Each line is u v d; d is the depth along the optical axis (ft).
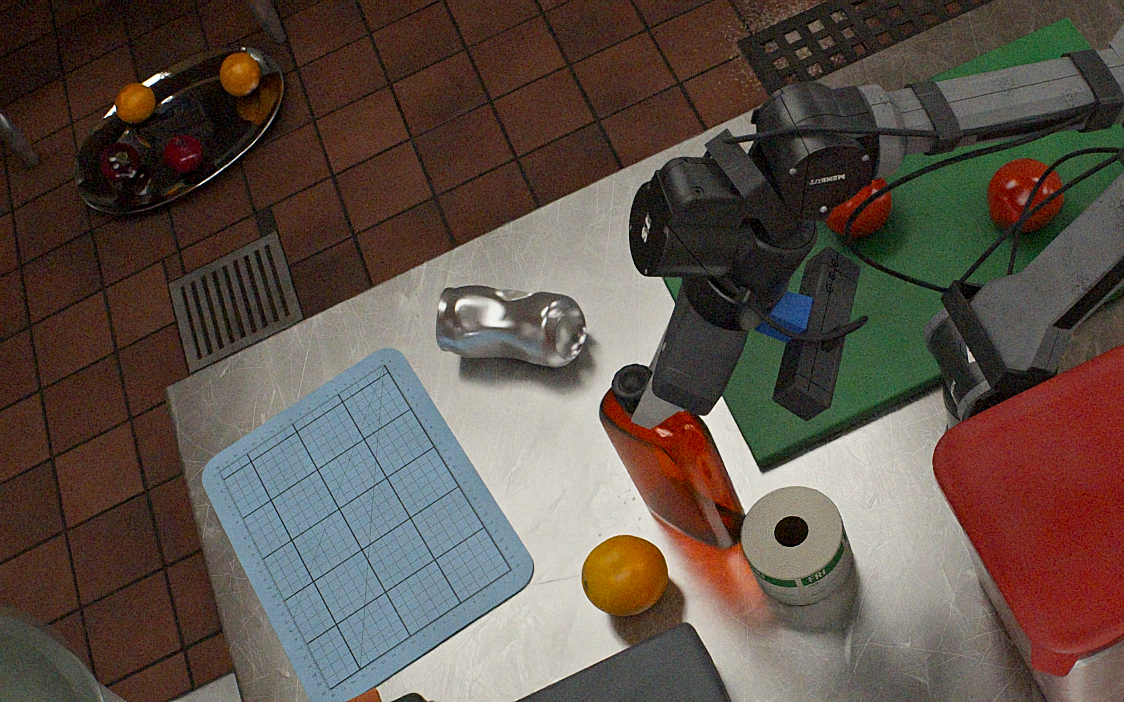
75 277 9.386
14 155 10.084
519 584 4.315
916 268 4.566
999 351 3.807
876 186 4.537
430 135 9.406
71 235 9.581
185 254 9.298
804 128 2.975
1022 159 4.502
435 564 4.395
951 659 3.991
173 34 10.376
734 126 5.024
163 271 9.267
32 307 9.331
